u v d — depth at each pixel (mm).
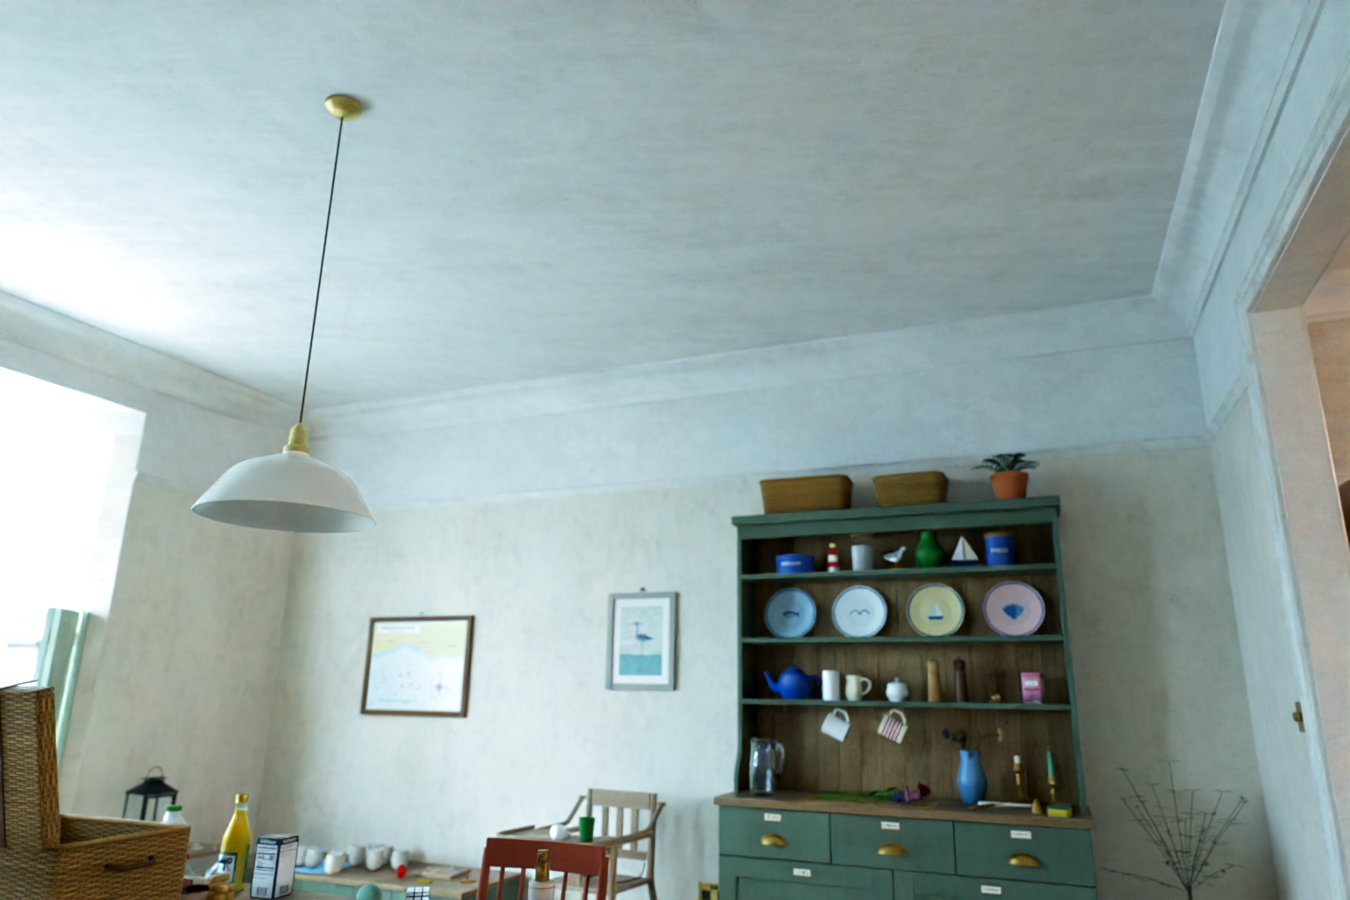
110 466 4320
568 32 2200
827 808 3239
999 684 3529
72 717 4011
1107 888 3250
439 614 4691
